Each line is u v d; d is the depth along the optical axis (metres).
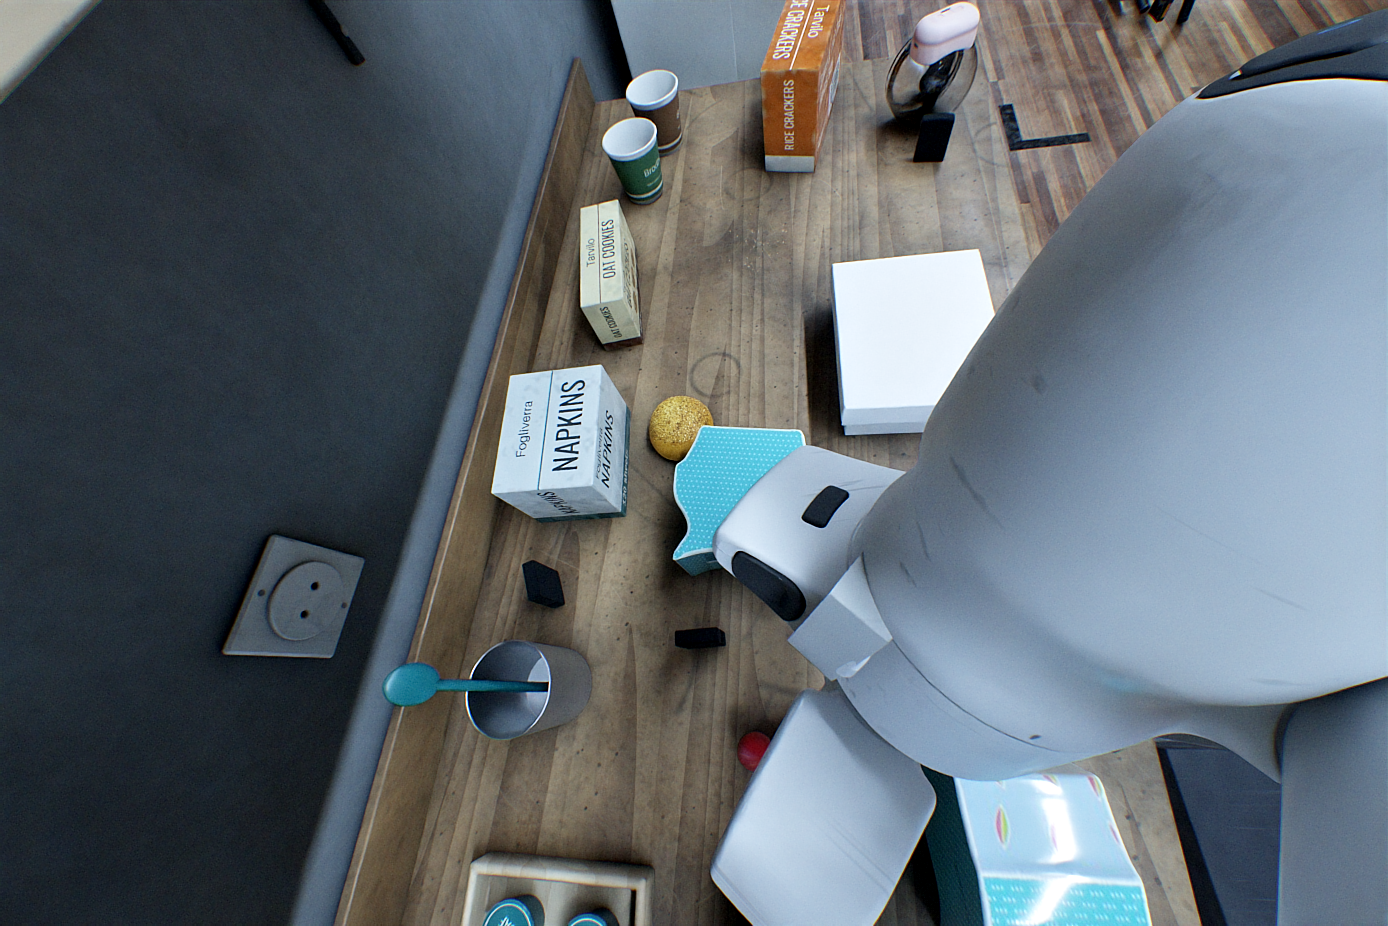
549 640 0.492
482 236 0.553
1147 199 0.068
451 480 0.500
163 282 0.272
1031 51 1.988
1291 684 0.077
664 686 0.456
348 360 0.385
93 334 0.245
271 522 0.328
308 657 0.352
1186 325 0.062
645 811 0.419
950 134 0.613
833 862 0.159
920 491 0.119
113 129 0.252
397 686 0.349
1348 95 0.051
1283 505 0.060
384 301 0.419
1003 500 0.090
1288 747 0.095
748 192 0.691
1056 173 1.723
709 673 0.453
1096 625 0.085
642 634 0.478
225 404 0.302
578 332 0.646
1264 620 0.069
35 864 0.225
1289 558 0.063
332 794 0.370
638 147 0.698
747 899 0.177
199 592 0.288
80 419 0.240
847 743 0.181
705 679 0.451
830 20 0.598
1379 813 0.070
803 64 0.574
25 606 0.223
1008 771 0.138
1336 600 0.063
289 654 0.332
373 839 0.391
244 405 0.312
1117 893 0.254
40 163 0.228
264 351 0.324
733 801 0.410
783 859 0.161
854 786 0.172
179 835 0.278
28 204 0.224
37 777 0.226
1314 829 0.078
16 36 0.079
